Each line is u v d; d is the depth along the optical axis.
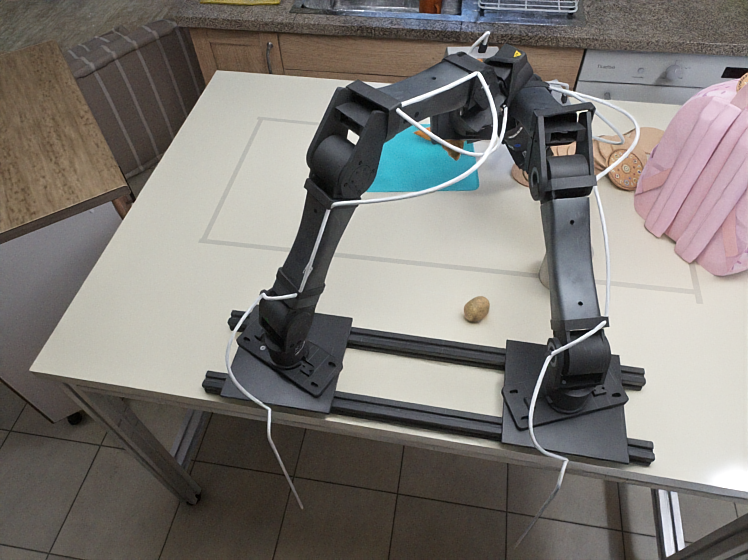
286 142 1.391
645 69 1.653
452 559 1.597
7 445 1.859
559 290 0.819
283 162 1.345
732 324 1.023
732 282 1.080
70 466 1.807
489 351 0.975
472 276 1.113
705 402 0.934
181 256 1.175
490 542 1.621
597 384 0.839
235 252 1.176
